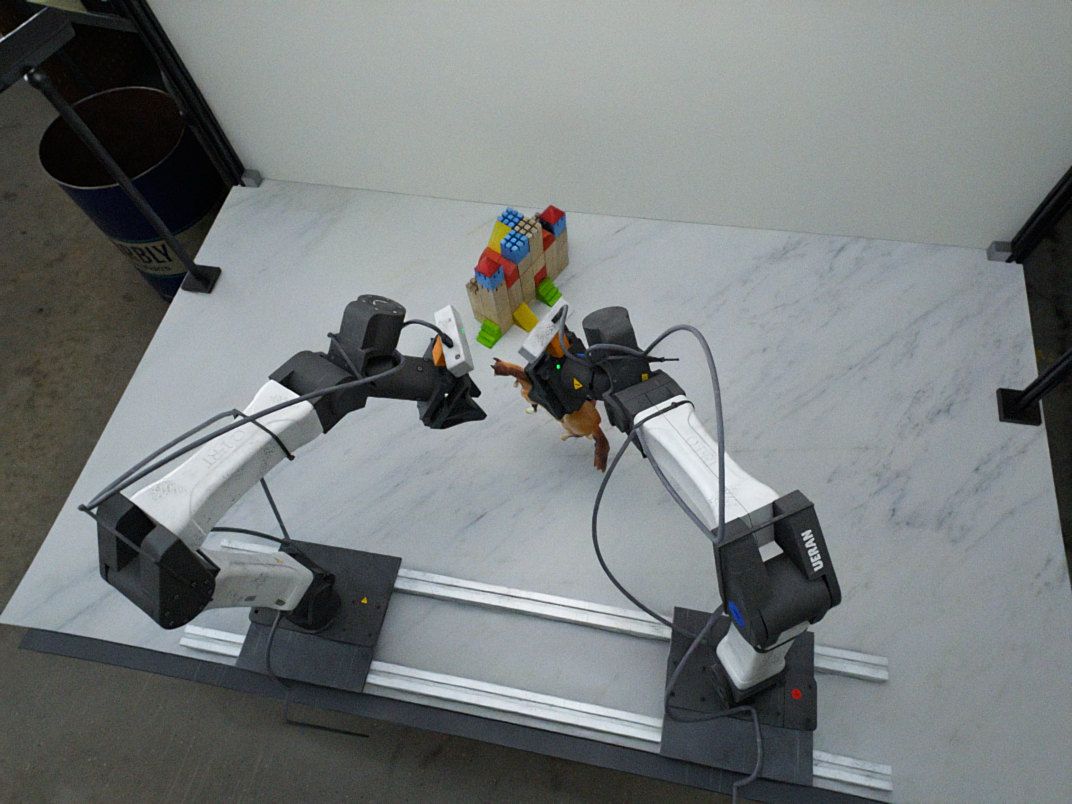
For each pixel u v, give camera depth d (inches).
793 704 37.51
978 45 39.87
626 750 38.70
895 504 44.10
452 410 36.51
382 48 47.13
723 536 23.80
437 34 45.42
